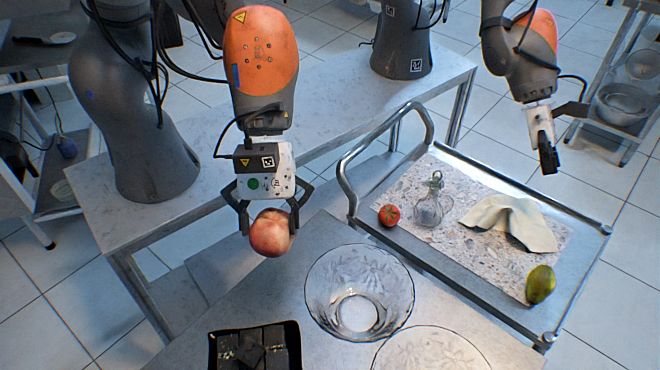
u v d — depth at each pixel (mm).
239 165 671
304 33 3520
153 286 1808
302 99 1529
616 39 2105
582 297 1918
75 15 1839
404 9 1440
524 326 943
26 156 2002
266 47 695
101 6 844
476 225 1141
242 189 752
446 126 2715
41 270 2040
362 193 2011
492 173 1271
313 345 891
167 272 2025
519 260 1067
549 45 976
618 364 1720
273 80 709
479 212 1158
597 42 3378
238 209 762
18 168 2011
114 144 1102
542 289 954
